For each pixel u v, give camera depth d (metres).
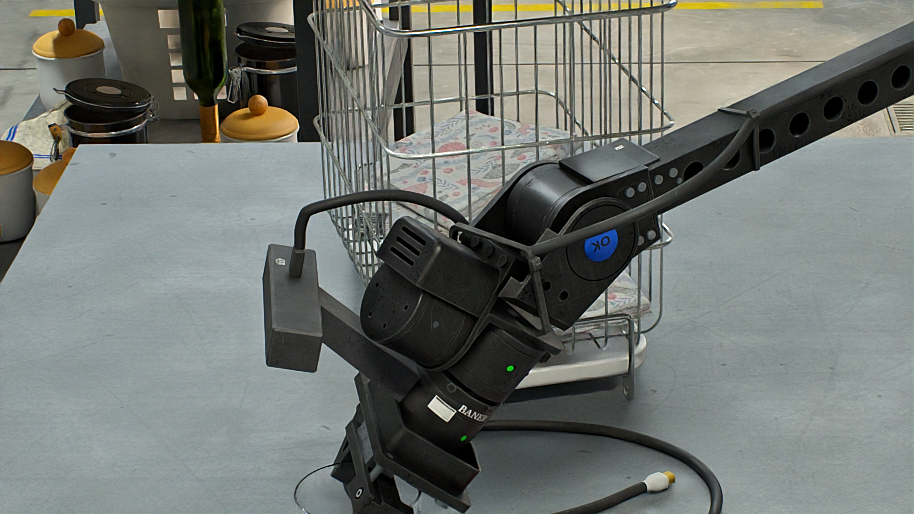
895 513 1.601
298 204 2.149
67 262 2.041
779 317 1.895
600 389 1.786
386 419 1.435
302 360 1.368
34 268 2.031
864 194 2.131
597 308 1.752
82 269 2.026
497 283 1.397
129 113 3.566
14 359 1.865
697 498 1.628
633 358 1.746
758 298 1.930
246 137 3.538
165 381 1.821
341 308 1.430
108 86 3.515
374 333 1.395
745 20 5.350
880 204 2.108
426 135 1.882
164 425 1.753
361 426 1.456
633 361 1.747
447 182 1.822
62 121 3.881
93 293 1.979
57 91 3.465
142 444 1.726
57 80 3.948
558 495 1.638
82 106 3.448
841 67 1.504
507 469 1.674
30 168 3.486
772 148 1.478
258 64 3.703
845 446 1.691
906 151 2.227
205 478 1.675
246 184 2.199
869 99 1.523
